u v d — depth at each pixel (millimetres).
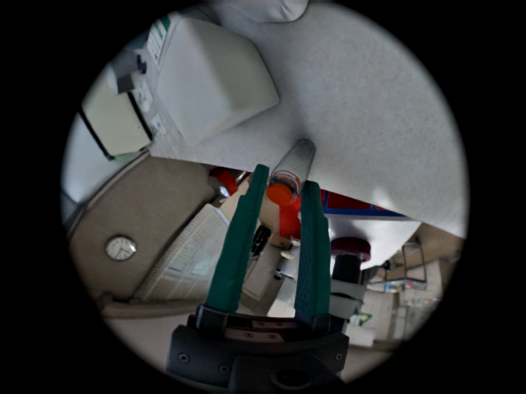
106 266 326
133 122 238
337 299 202
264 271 3627
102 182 320
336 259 313
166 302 838
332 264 1099
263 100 70
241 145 169
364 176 105
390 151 70
